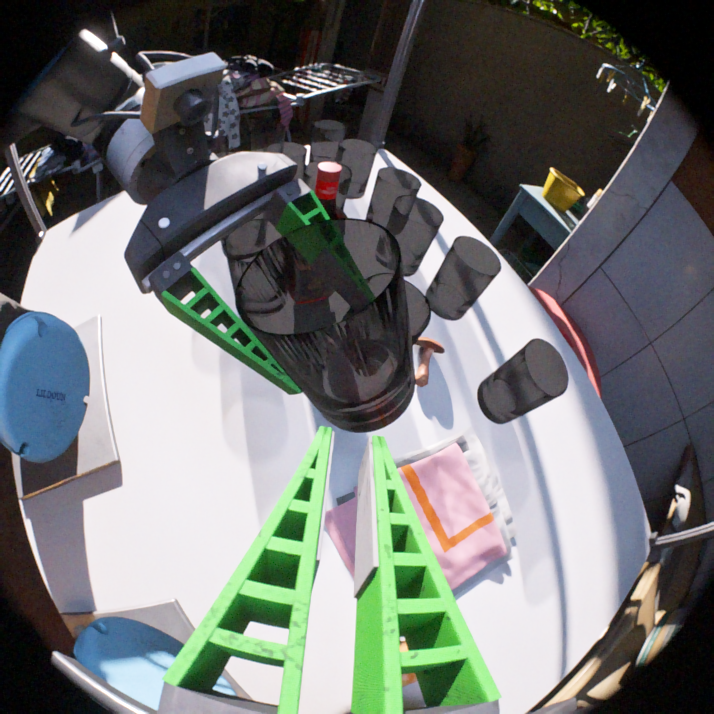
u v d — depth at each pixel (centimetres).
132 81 8.6
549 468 31.9
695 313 42.1
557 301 93.4
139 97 9.8
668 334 54.4
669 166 30.5
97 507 20.3
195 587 19.7
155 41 201.0
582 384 39.9
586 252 74.4
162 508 22.6
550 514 28.9
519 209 113.0
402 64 42.8
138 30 149.7
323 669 17.5
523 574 24.8
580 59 75.5
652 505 64.8
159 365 29.1
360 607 5.5
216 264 36.9
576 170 149.4
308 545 5.3
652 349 61.9
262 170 14.1
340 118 293.9
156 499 22.8
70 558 16.0
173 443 25.8
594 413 37.7
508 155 196.6
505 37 110.6
